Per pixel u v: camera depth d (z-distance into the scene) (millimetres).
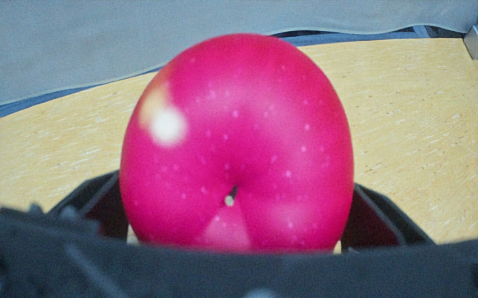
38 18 149
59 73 192
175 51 219
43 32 159
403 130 235
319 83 86
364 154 221
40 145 190
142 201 80
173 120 77
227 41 84
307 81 84
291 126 80
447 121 248
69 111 202
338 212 87
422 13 274
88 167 190
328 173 83
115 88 214
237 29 227
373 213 87
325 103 85
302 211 82
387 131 232
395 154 226
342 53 254
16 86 186
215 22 212
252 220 85
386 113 238
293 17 241
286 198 82
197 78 77
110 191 91
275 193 83
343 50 255
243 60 80
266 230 83
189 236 84
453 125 248
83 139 197
